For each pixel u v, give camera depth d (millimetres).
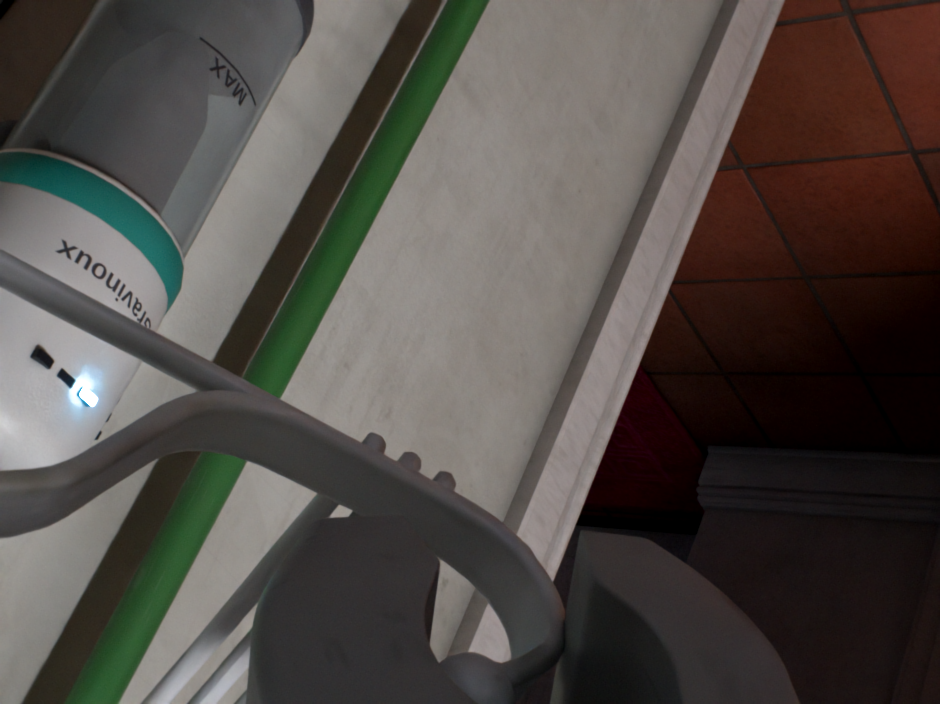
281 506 929
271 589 237
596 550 266
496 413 1092
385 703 208
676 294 2090
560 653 281
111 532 831
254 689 215
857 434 2207
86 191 619
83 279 608
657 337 2194
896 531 2153
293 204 935
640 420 2386
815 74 1663
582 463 1149
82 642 817
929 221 1786
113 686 773
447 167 1047
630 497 2609
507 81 1098
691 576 259
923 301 1908
